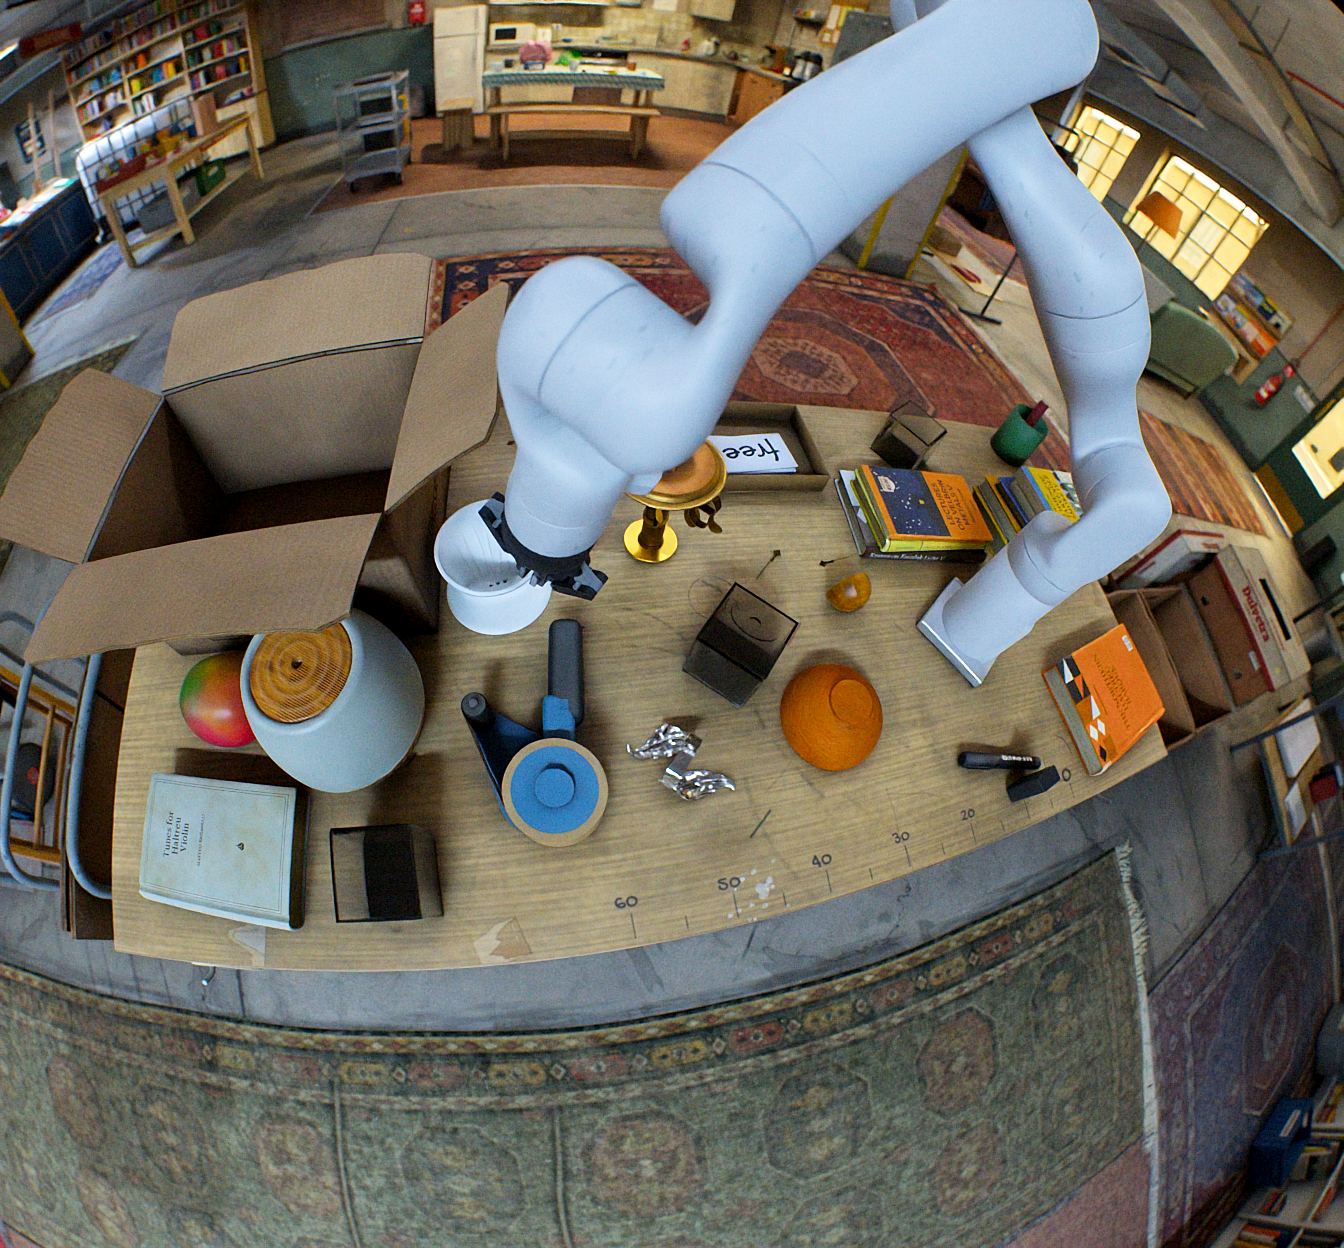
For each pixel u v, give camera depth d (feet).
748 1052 3.273
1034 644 2.197
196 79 7.383
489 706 1.628
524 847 1.552
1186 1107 2.868
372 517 1.196
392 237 7.573
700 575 2.064
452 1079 2.892
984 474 2.686
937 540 2.135
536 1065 3.049
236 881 1.229
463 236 7.680
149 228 6.894
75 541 1.011
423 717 1.550
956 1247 2.376
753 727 1.828
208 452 1.667
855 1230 2.541
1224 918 4.047
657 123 13.976
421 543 1.609
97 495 1.094
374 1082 2.756
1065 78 0.370
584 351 0.608
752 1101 3.093
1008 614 1.745
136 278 6.958
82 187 6.296
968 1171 2.791
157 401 1.323
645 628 1.933
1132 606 4.339
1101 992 3.616
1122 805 4.593
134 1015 2.397
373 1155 2.462
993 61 0.364
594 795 1.482
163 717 1.481
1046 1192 2.585
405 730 1.417
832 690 1.732
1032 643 2.197
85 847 1.559
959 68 0.381
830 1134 2.987
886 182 0.529
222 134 7.054
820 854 1.664
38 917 2.405
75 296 6.722
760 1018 3.403
